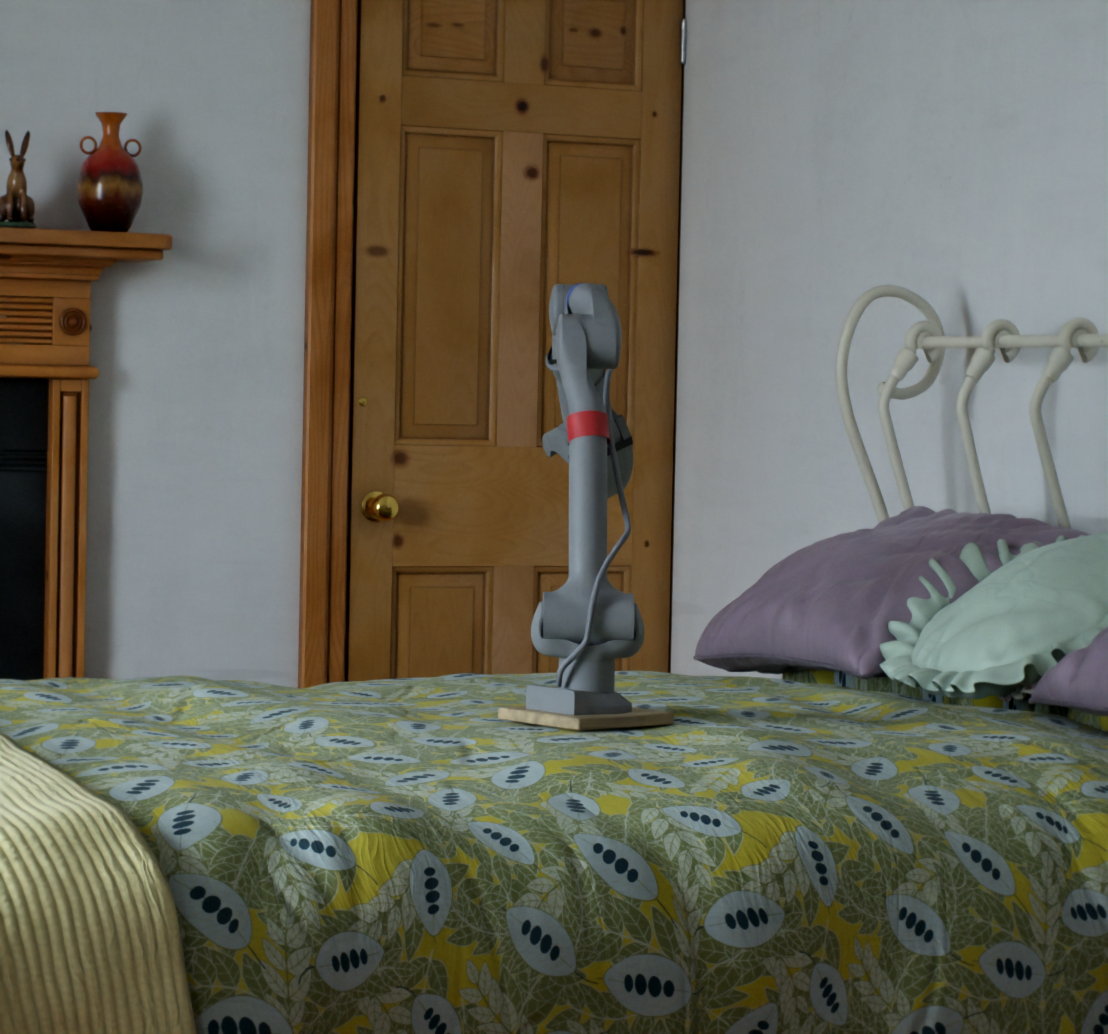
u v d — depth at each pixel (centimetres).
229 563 568.9
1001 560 451.0
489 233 589.0
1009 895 331.8
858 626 446.3
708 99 594.6
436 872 307.1
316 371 572.1
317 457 572.8
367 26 576.0
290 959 296.8
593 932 310.6
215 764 336.8
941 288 521.2
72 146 553.7
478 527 589.2
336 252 574.1
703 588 595.4
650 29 600.1
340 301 574.7
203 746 344.7
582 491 374.0
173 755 339.4
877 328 539.3
